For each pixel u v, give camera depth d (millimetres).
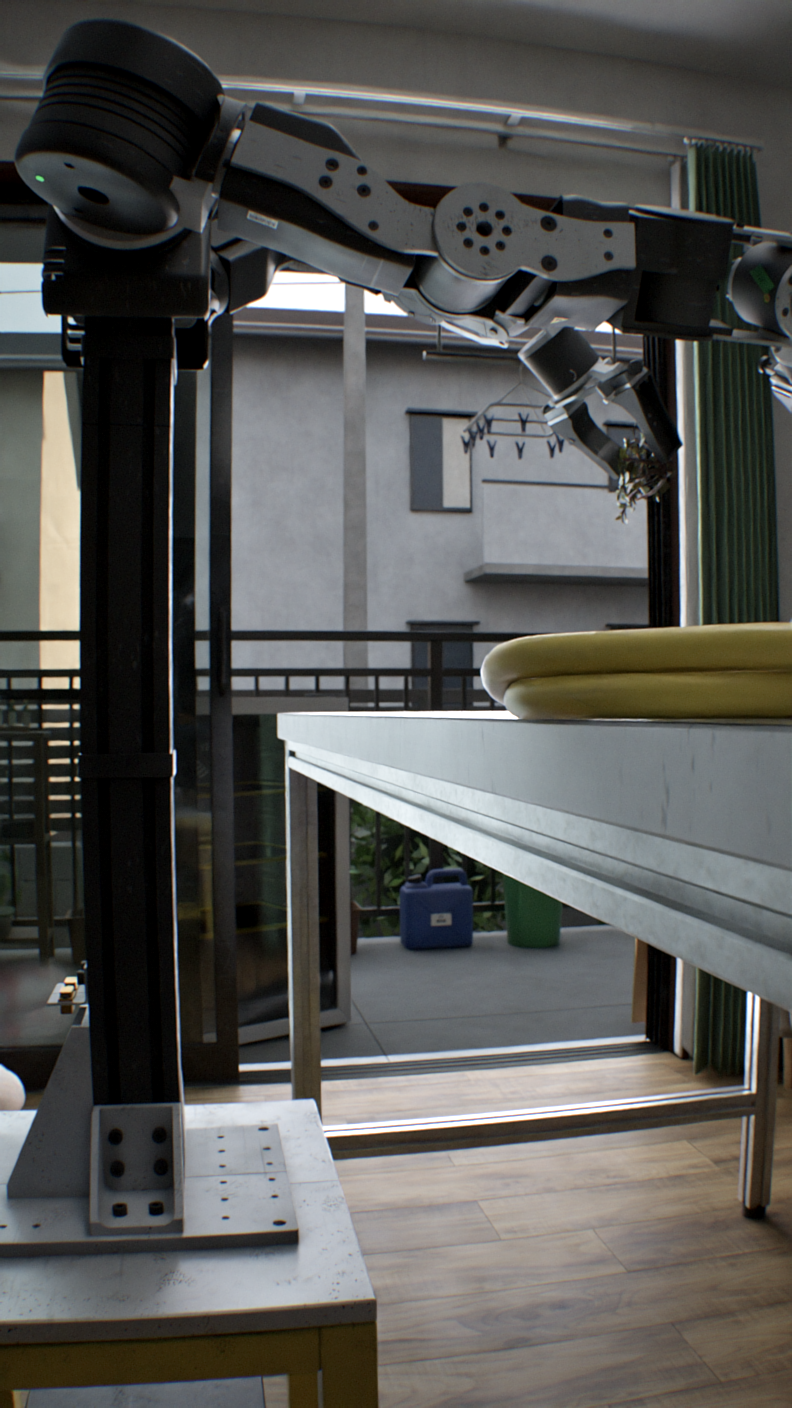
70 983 774
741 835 276
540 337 977
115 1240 680
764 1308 1414
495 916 6183
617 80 2459
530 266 623
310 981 1534
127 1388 865
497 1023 2892
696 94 2502
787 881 273
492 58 2394
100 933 743
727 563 2335
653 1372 1276
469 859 5850
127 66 561
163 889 750
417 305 1001
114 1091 755
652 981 2677
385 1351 1343
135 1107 744
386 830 5848
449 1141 1583
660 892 369
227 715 2394
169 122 584
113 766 740
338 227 611
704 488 2352
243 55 2276
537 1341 1361
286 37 2295
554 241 625
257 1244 698
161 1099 762
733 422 2330
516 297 672
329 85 2160
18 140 2184
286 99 2300
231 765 2399
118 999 746
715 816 290
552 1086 2385
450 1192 1841
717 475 2370
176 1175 713
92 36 562
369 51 2334
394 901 5967
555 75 2427
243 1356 617
